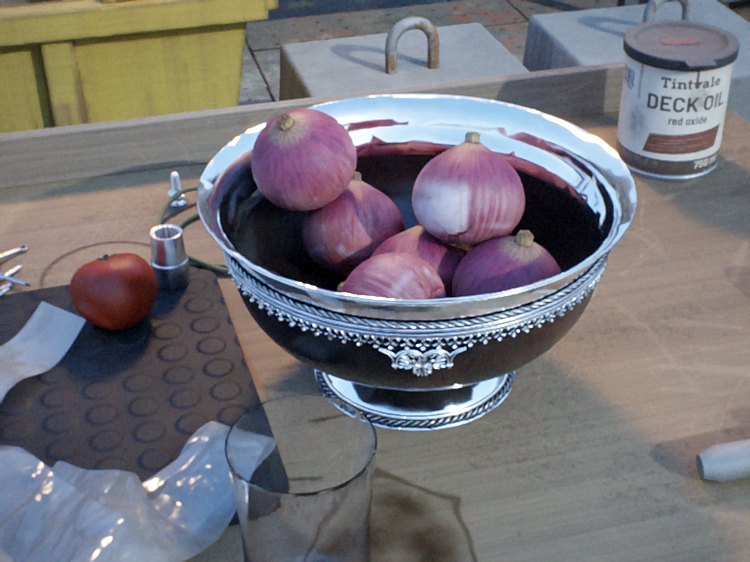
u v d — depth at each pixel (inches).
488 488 29.55
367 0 155.29
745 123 47.61
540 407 32.27
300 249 34.41
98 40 75.02
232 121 44.52
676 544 27.84
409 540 28.02
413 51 97.73
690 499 29.13
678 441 30.99
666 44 42.34
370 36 100.79
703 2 107.05
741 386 32.96
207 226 28.85
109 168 44.22
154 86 77.57
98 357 34.17
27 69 74.81
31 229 40.98
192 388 32.87
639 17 103.94
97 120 77.77
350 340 27.69
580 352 34.42
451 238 30.34
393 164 35.71
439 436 31.29
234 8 74.40
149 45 76.05
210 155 45.02
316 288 26.40
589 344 34.76
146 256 39.34
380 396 31.83
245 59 138.22
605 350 34.49
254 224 33.09
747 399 32.46
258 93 129.77
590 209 31.72
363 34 144.68
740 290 37.13
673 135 42.46
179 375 33.39
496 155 30.39
